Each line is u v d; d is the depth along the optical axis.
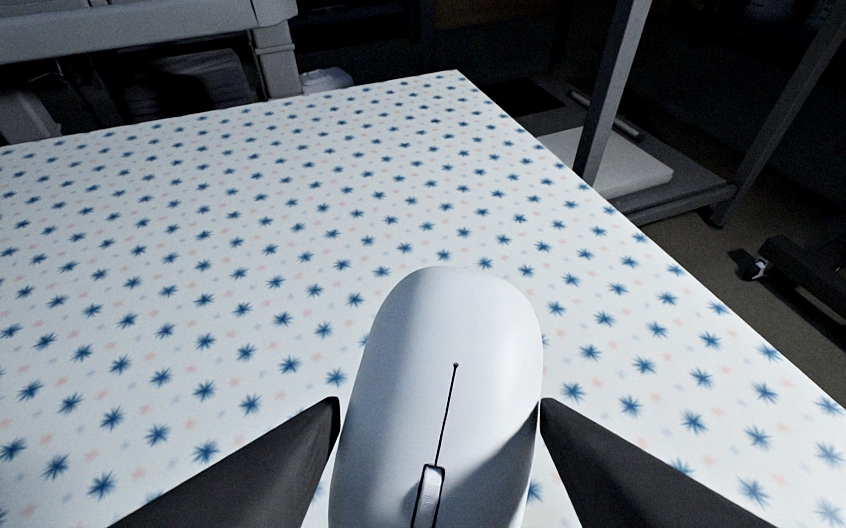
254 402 0.297
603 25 3.120
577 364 0.310
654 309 0.343
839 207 1.588
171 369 0.318
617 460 0.089
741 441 0.268
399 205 0.450
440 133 0.555
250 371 0.314
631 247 0.394
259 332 0.339
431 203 0.450
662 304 0.346
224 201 0.464
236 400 0.298
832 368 1.126
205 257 0.402
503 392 0.118
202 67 1.424
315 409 0.121
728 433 0.272
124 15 0.657
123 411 0.295
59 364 0.324
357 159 0.516
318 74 1.904
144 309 0.359
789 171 1.760
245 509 0.074
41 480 0.264
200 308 0.358
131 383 0.310
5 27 0.620
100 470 0.268
